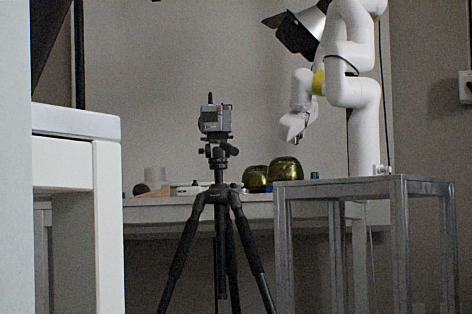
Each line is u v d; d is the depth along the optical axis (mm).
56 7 4226
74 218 743
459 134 5030
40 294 4433
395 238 3676
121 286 759
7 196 480
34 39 4193
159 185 4753
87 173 734
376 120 3939
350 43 3927
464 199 5011
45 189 700
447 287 3976
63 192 740
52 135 708
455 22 5061
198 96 5172
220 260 3619
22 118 498
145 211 4383
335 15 4114
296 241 5136
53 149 702
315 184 3818
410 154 5064
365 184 3734
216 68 5165
